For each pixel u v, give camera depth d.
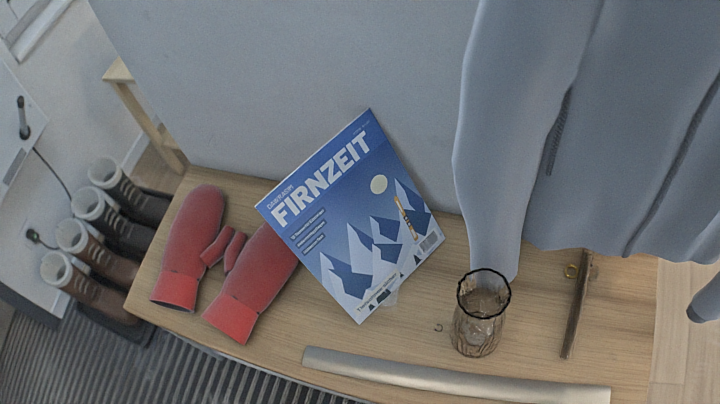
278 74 0.648
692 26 0.262
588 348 0.693
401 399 0.684
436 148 0.703
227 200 0.916
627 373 0.659
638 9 0.286
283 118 0.740
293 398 1.127
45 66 1.088
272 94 0.692
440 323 0.746
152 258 0.859
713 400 0.974
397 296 0.778
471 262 0.676
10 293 1.045
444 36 0.516
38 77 1.070
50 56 1.098
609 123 0.402
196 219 0.839
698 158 0.398
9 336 1.251
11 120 0.942
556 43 0.313
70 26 1.145
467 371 0.698
